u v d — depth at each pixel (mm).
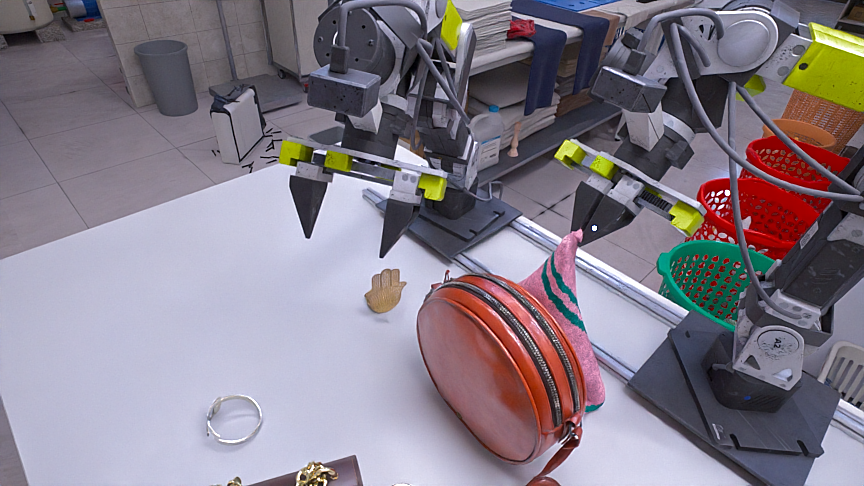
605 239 2331
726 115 3595
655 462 582
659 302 767
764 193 1837
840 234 456
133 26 2940
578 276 836
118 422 585
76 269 784
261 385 635
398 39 413
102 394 613
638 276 2133
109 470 541
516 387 472
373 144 449
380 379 652
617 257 2228
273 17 3340
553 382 468
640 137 463
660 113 435
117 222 884
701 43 418
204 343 683
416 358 682
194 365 654
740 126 3453
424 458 570
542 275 547
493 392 496
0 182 2433
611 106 3052
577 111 2962
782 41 396
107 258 808
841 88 393
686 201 449
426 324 581
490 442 550
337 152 453
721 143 410
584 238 506
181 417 595
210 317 721
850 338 1582
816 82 399
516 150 2466
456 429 601
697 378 638
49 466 541
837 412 627
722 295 1774
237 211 929
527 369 463
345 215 938
